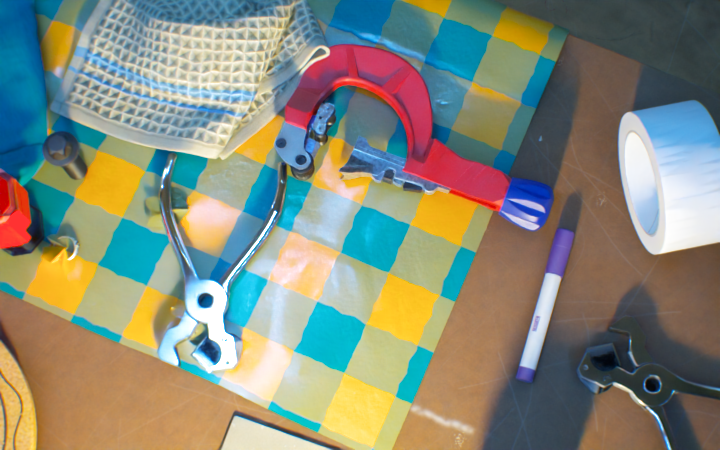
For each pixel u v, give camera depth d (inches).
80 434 37.27
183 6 39.30
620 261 38.52
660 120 35.66
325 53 38.95
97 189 39.06
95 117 39.47
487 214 38.85
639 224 38.00
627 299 38.23
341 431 37.24
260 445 37.09
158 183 39.11
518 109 39.52
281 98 39.51
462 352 37.85
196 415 37.40
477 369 37.72
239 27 38.18
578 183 39.13
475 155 39.32
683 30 78.34
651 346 37.88
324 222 38.80
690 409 37.42
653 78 39.97
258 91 39.49
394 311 38.12
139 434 37.26
